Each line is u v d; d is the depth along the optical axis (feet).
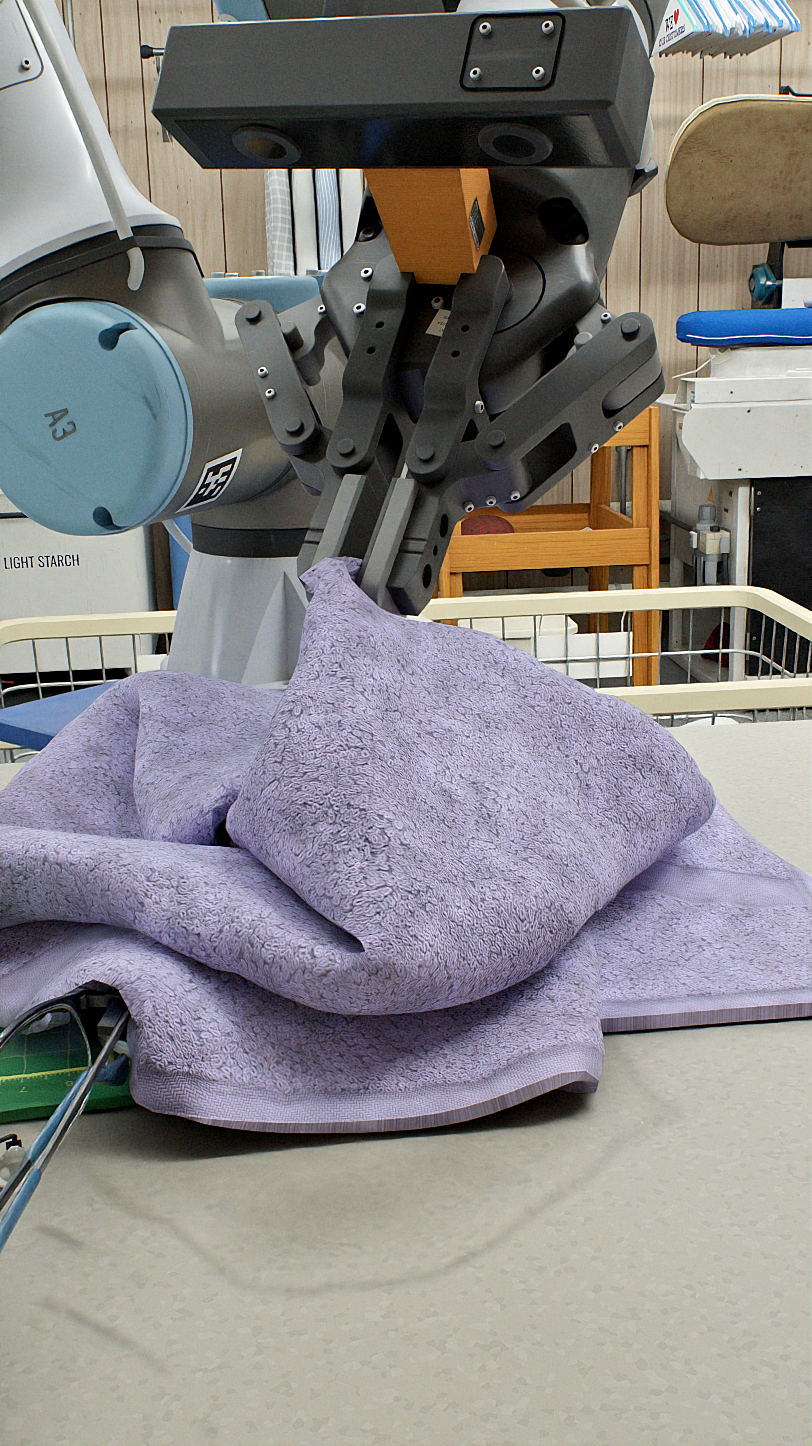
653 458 12.408
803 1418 0.775
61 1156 1.035
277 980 1.065
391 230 1.397
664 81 14.688
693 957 1.281
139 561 13.624
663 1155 1.016
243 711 1.551
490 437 1.336
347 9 1.309
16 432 1.979
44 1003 1.030
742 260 15.192
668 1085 1.106
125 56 14.151
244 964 1.074
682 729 2.007
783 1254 0.908
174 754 1.446
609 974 1.249
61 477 1.969
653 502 12.477
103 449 1.933
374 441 1.387
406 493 1.344
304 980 1.056
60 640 13.703
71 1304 0.880
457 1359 0.826
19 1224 0.959
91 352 1.905
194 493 2.042
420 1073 1.083
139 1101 1.038
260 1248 0.928
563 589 15.670
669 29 13.231
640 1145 1.029
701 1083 1.107
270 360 1.460
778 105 13.042
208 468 2.026
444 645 1.275
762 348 12.866
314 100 1.259
